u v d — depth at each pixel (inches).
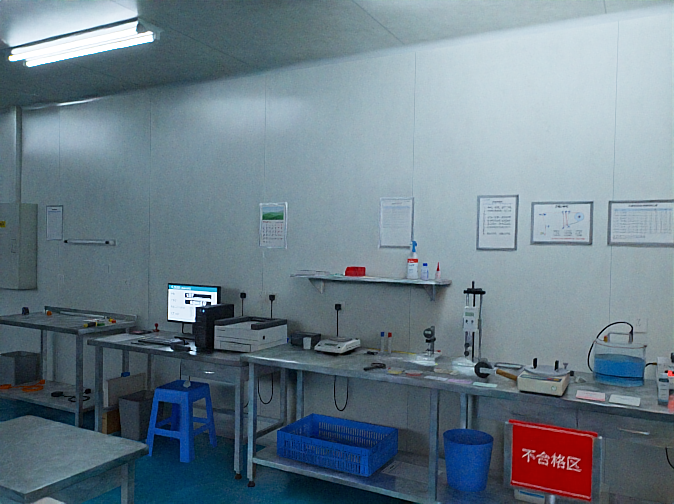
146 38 135.45
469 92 136.82
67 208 206.36
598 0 115.19
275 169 163.47
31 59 154.35
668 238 117.45
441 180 140.33
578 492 55.69
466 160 137.34
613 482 123.01
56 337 210.07
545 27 128.21
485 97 135.03
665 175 117.79
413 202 143.53
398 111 145.47
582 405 100.28
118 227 194.04
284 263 162.38
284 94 161.74
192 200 178.33
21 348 219.99
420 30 133.12
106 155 196.43
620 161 121.68
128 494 93.27
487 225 134.91
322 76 155.84
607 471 123.54
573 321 126.44
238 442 140.69
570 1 115.92
